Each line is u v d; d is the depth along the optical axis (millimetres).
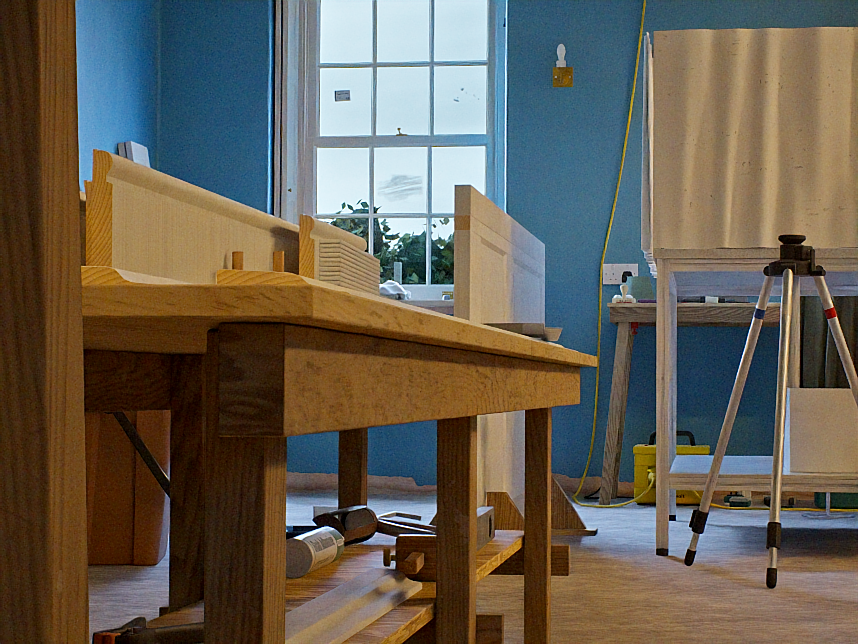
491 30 9033
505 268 5512
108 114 8113
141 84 8574
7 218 706
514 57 8585
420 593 2297
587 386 8497
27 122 702
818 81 5470
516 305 5813
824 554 5606
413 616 2067
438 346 1675
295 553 2477
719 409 8413
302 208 9060
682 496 7855
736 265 5533
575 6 8553
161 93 8811
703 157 5519
